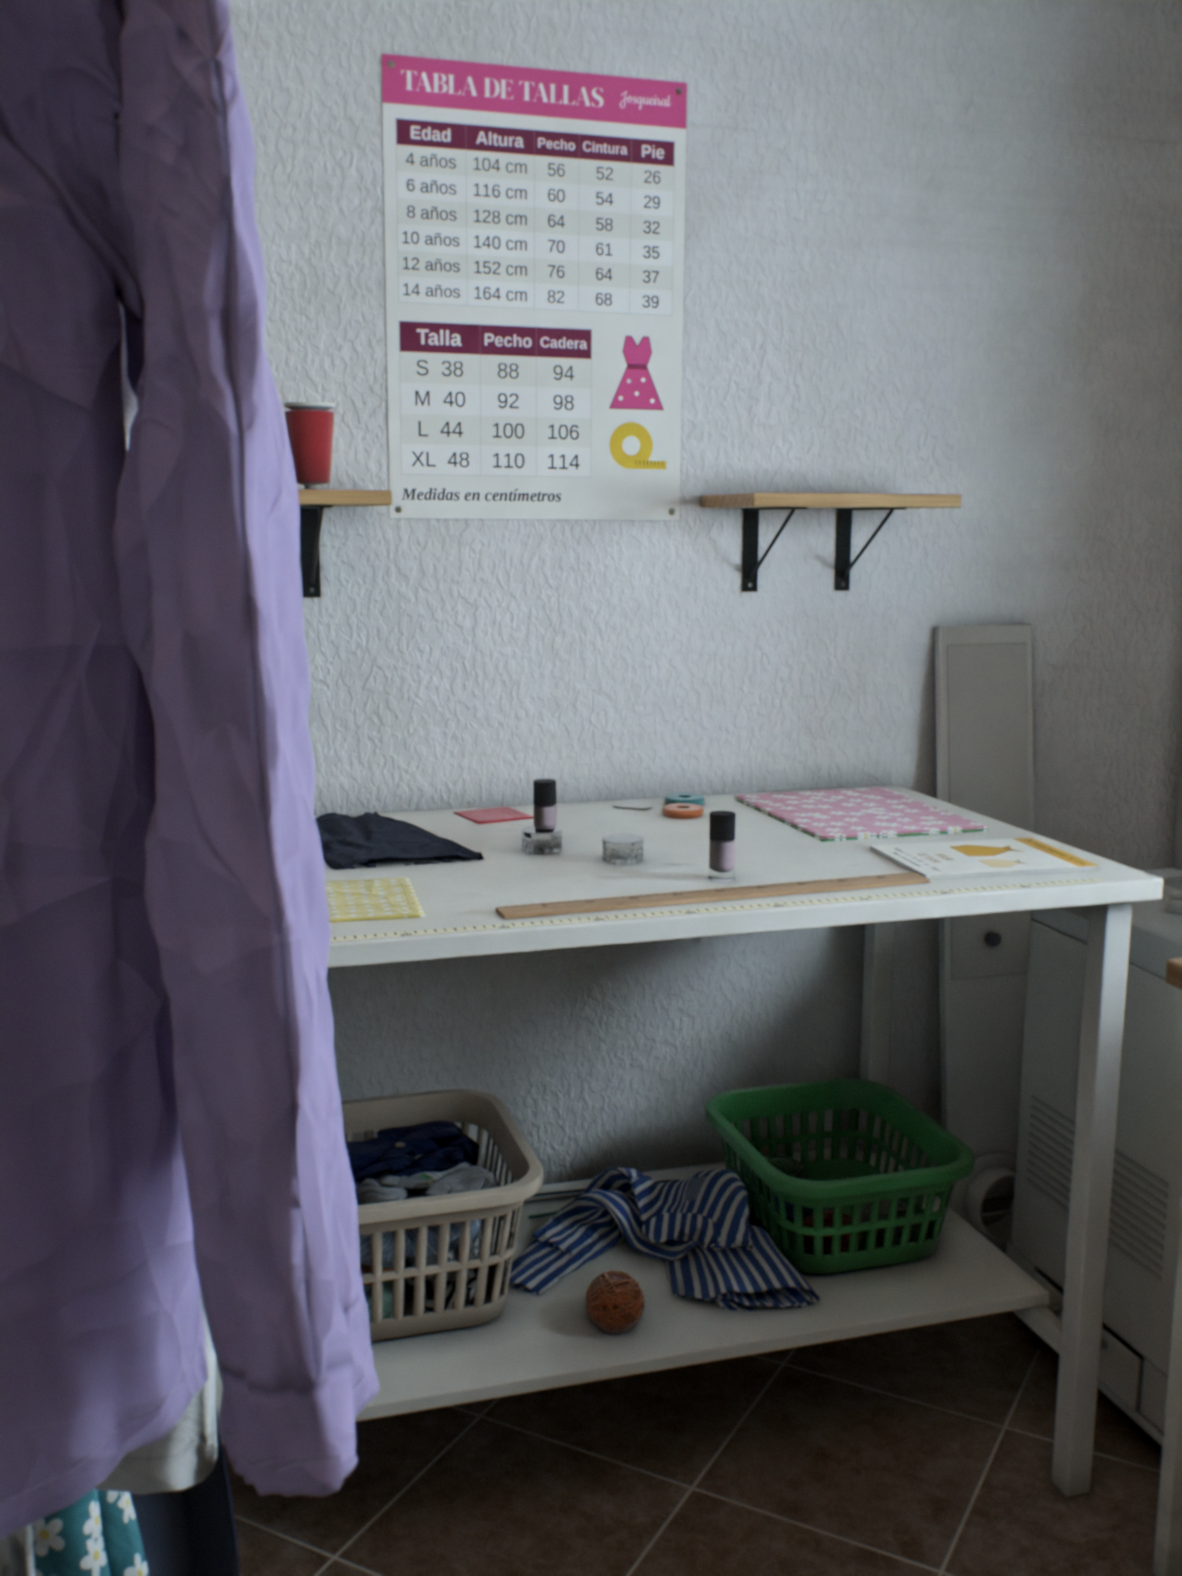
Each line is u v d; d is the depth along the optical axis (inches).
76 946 16.79
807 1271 76.75
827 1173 87.82
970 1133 91.85
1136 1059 74.36
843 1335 72.37
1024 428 89.13
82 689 16.38
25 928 16.41
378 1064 84.59
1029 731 91.27
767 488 85.12
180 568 14.05
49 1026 16.90
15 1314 17.11
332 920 59.10
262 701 13.90
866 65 82.36
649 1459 75.72
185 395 13.69
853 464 86.38
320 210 75.55
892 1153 85.07
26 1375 17.36
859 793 85.89
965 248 85.98
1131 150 87.89
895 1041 94.21
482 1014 85.86
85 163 15.58
